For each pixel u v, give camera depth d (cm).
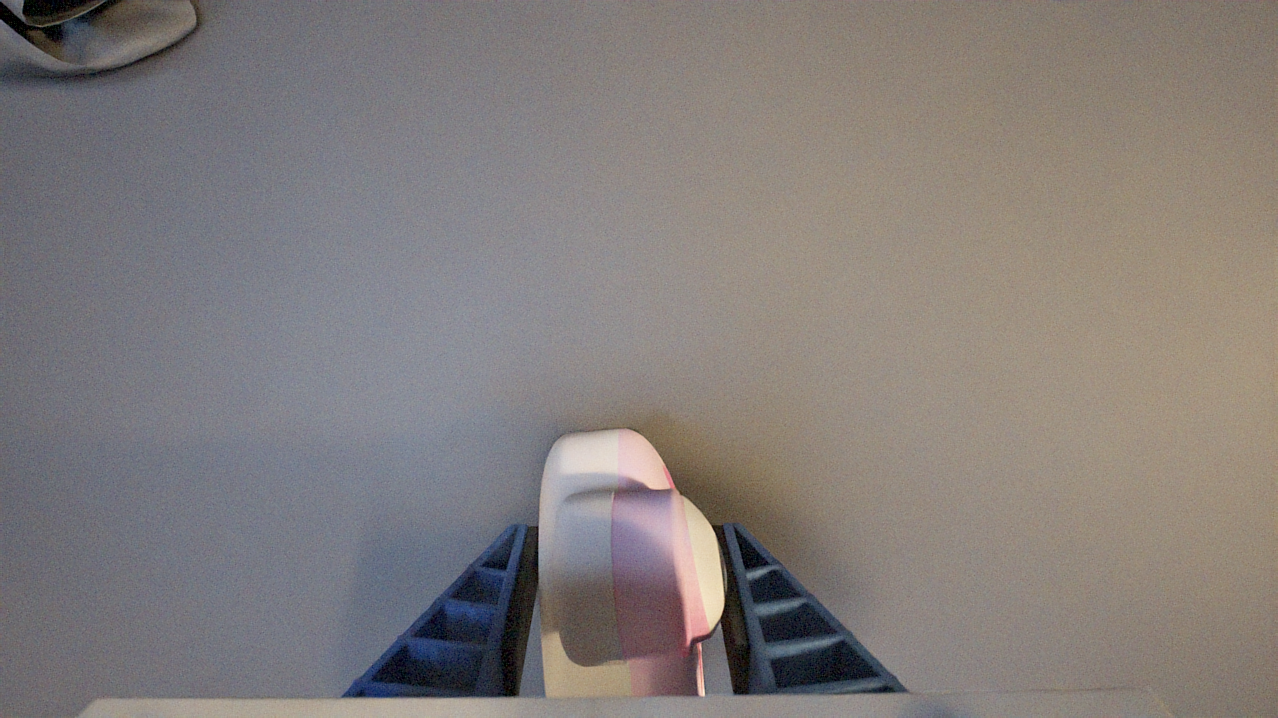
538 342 16.1
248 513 16.5
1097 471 15.6
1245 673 15.6
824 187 15.7
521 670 11.2
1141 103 15.3
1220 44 15.2
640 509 11.1
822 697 6.1
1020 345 15.6
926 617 15.9
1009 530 15.7
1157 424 15.5
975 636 15.8
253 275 16.3
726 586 11.4
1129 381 15.5
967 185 15.6
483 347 16.1
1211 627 15.6
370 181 16.2
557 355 16.1
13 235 16.6
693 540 10.8
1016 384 15.6
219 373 16.4
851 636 10.6
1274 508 15.5
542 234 16.0
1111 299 15.5
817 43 15.6
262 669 16.6
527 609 11.9
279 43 16.2
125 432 16.6
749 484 16.0
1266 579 15.5
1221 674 15.6
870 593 15.9
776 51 15.7
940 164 15.6
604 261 16.0
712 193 15.8
